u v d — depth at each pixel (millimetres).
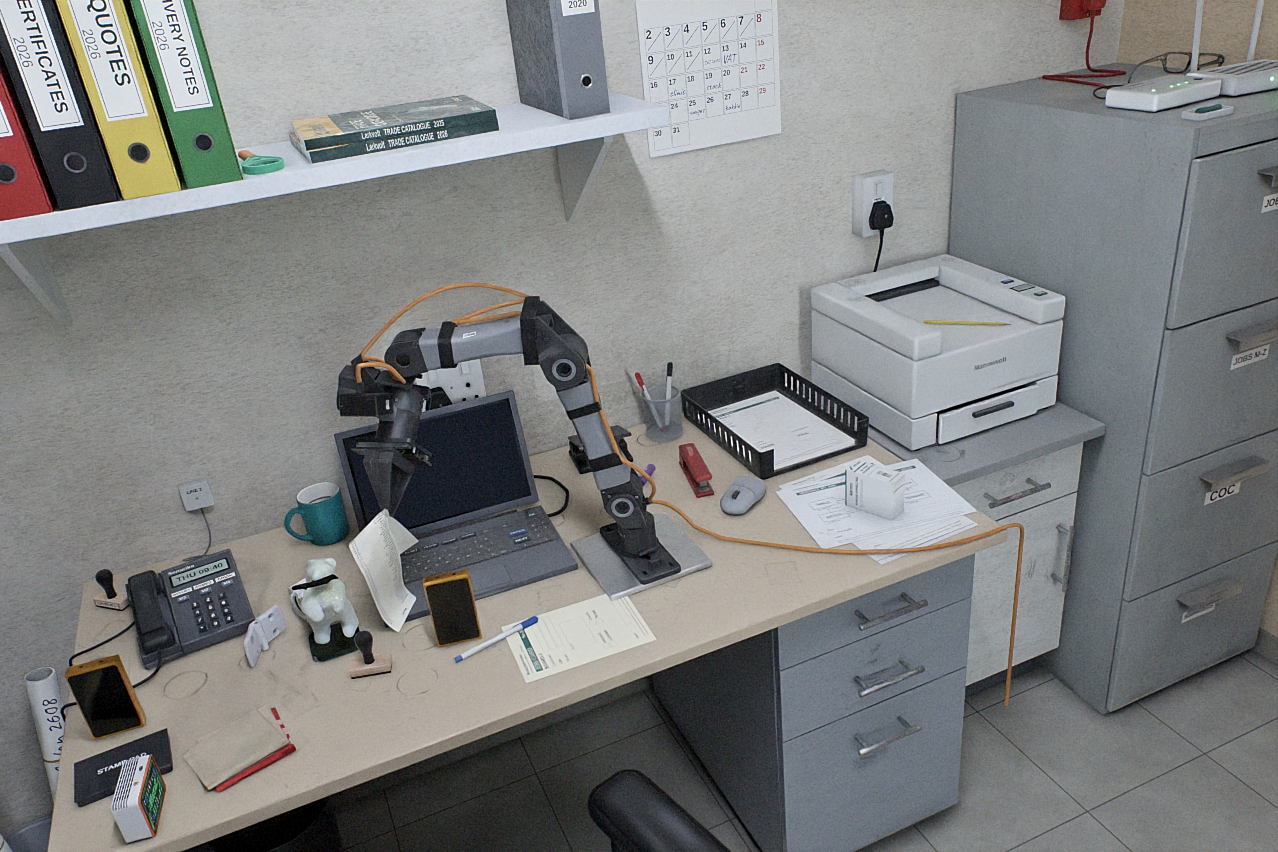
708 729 2125
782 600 1584
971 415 1996
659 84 1909
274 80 1647
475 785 2276
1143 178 1803
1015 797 2103
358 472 1790
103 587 1729
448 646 1562
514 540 1788
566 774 2279
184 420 1801
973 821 2059
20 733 1905
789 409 2168
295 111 1678
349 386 1566
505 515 1873
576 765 2300
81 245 1627
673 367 2179
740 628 1533
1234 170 1737
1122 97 1857
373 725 1420
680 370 2190
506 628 1587
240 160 1562
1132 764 2152
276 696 1496
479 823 2178
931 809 2021
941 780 1995
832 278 2259
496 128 1580
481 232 1887
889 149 2186
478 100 1791
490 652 1539
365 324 1866
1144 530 2042
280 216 1732
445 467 1839
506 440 1871
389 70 1712
